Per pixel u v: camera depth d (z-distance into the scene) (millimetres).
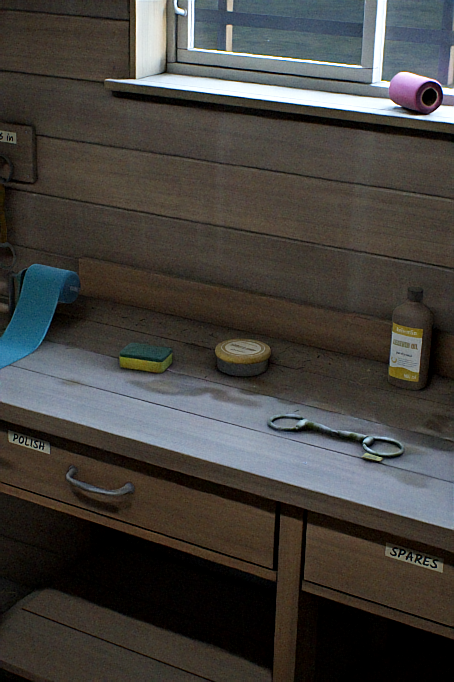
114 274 2773
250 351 2422
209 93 2479
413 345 2326
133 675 2537
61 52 2687
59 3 2647
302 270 2548
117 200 2733
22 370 2406
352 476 2017
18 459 2338
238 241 2605
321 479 2004
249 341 2473
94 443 2177
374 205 2419
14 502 3207
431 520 1885
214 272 2661
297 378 2404
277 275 2582
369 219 2434
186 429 2171
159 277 2712
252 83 2598
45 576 3234
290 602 2109
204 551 2179
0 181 2815
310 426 2171
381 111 2326
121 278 2766
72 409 2238
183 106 2570
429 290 2416
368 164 2398
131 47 2591
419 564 1951
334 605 2779
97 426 2173
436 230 2369
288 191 2507
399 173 2371
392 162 2371
